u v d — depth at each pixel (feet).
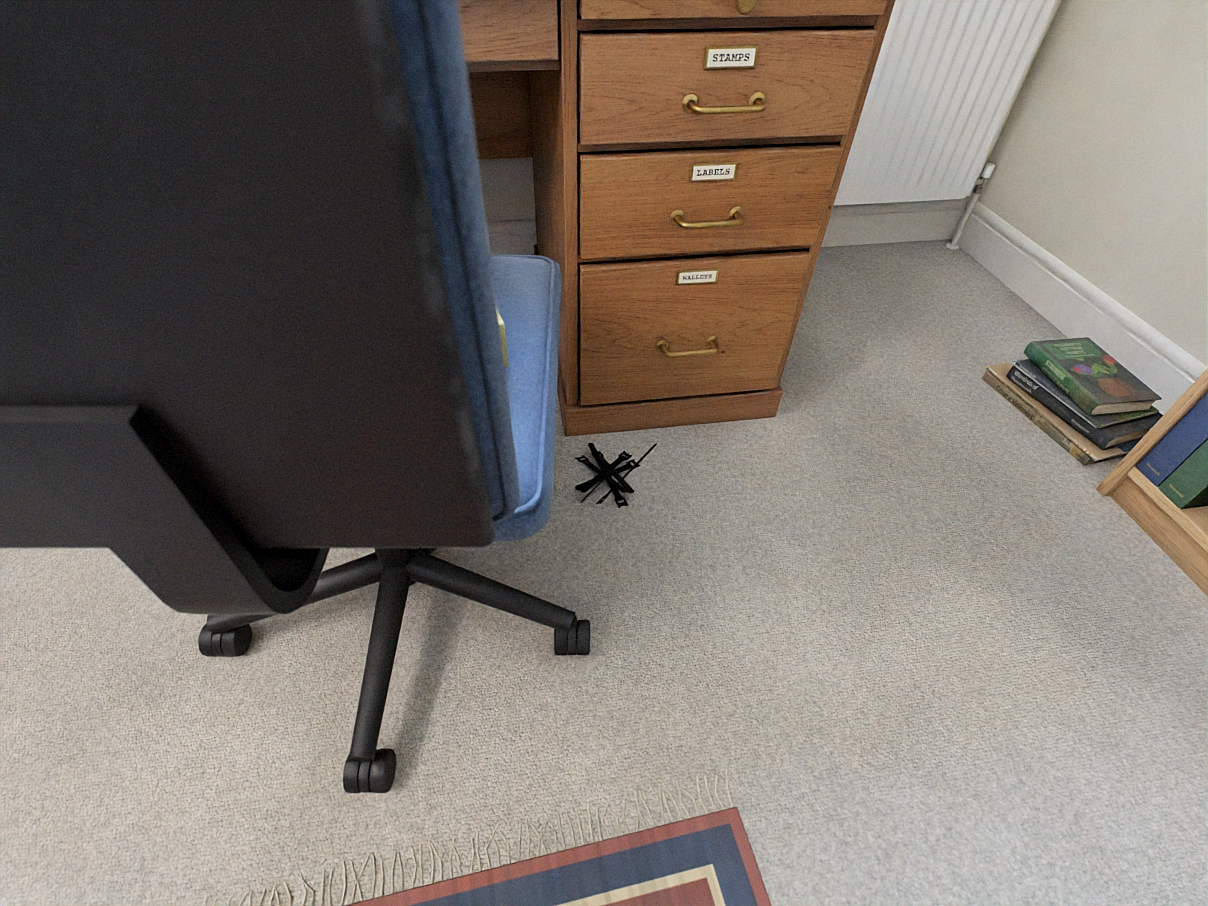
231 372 0.953
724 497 3.599
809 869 2.316
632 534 3.401
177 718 2.671
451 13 0.687
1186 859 2.356
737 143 2.795
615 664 2.872
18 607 3.034
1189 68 3.826
